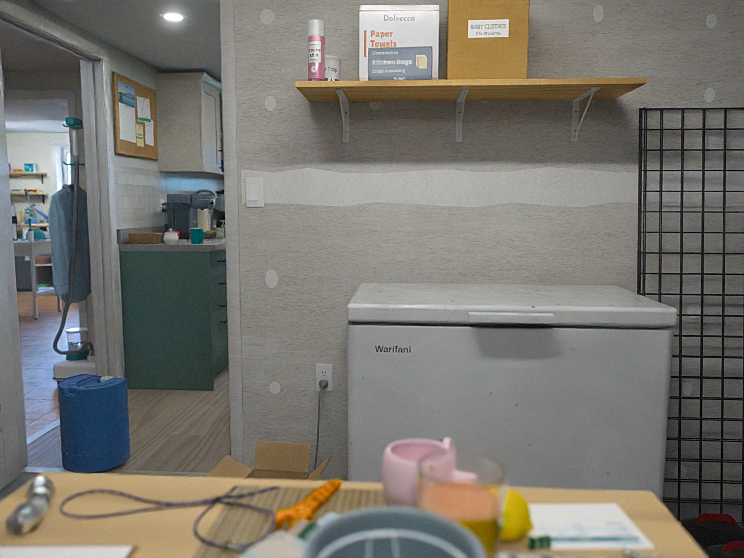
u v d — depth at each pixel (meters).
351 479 1.906
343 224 2.411
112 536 0.752
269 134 2.387
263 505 0.829
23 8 2.823
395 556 0.571
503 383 1.834
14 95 4.440
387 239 2.407
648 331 1.787
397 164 2.369
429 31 2.145
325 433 2.519
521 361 1.822
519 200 2.355
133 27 3.335
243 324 2.486
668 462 2.441
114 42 3.645
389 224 2.399
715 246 2.329
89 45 3.409
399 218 2.394
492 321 1.775
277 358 2.494
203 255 3.741
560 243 2.365
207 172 4.529
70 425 2.615
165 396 3.728
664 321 1.777
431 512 0.571
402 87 2.058
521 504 0.734
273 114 2.377
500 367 1.828
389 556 0.571
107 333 3.766
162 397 3.709
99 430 2.630
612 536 0.753
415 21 2.142
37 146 8.258
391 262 2.417
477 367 1.833
